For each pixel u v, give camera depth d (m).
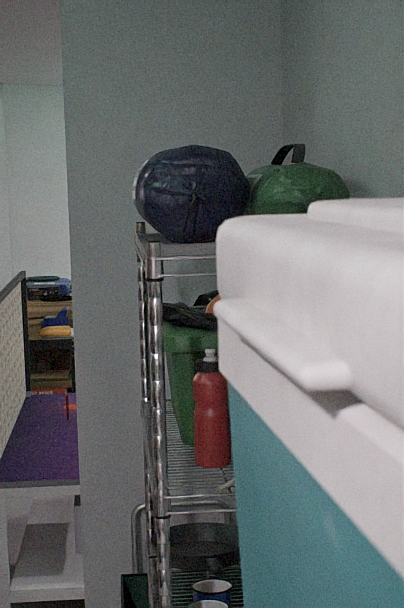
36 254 10.180
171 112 3.502
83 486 3.626
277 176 2.245
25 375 6.483
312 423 0.337
